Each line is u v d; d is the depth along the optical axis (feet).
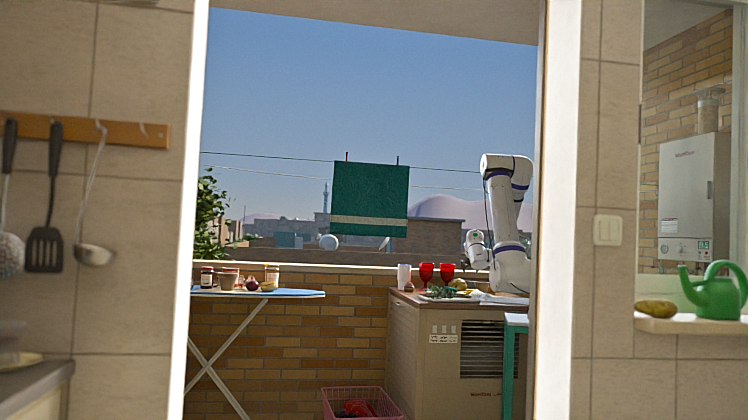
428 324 8.604
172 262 3.893
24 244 3.722
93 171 3.659
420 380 8.537
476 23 11.577
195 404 10.384
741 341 4.723
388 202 9.701
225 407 10.481
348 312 10.987
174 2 3.968
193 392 10.385
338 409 10.873
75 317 3.762
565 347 4.538
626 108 4.610
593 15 4.588
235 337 9.567
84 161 3.816
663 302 4.521
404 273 10.602
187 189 4.120
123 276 3.829
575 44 4.654
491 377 8.841
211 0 11.065
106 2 3.889
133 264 3.844
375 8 11.067
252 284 9.575
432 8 10.935
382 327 11.112
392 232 9.694
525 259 7.855
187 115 3.960
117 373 3.796
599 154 4.546
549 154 5.004
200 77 4.421
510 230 8.058
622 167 4.580
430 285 9.227
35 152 3.758
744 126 5.242
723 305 4.609
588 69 4.559
